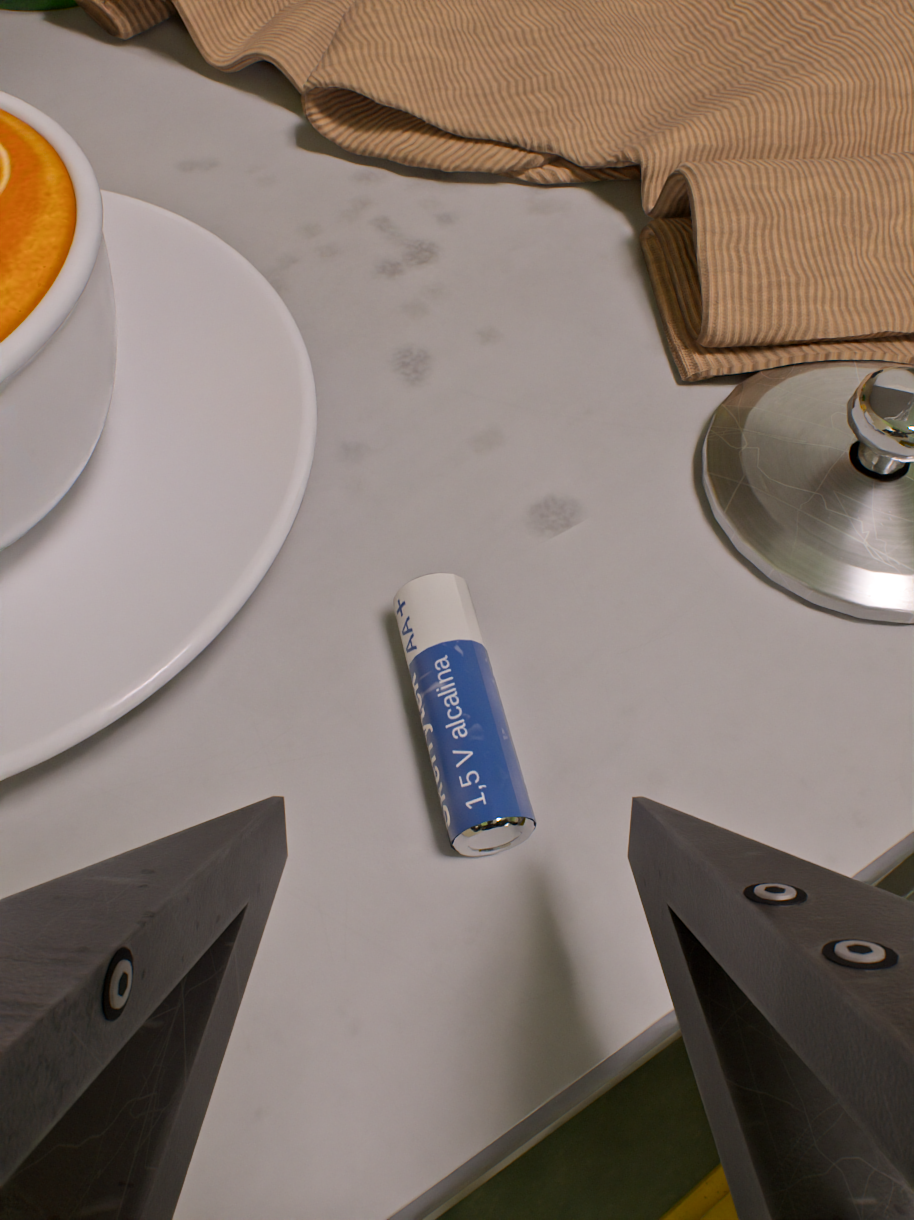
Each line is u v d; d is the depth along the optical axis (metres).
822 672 0.189
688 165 0.227
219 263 0.221
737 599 0.198
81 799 0.174
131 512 0.196
